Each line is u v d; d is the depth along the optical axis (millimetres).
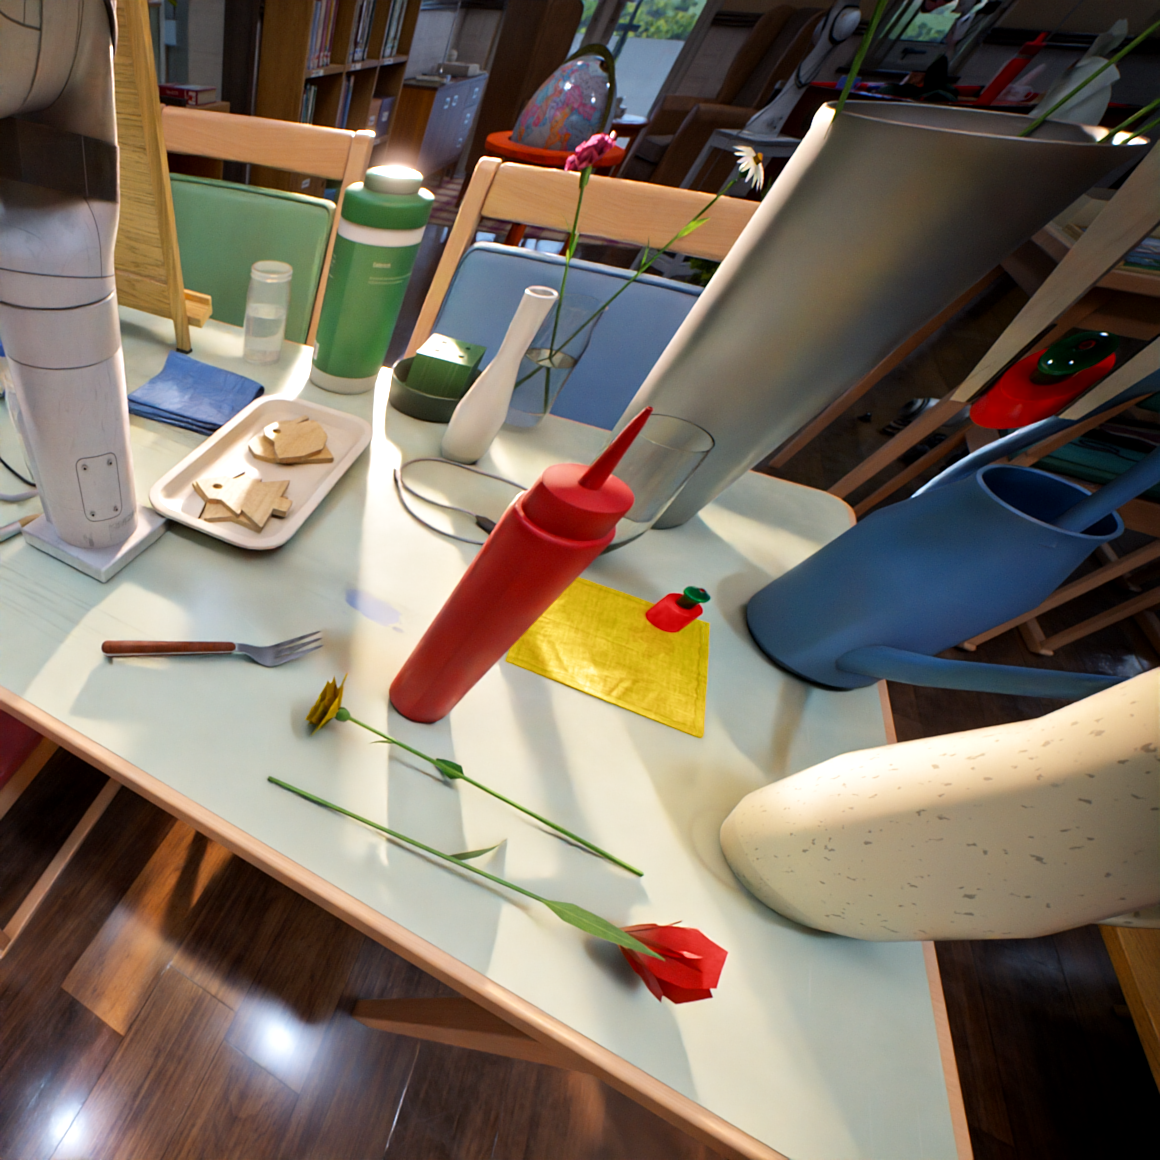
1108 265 220
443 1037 607
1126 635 1532
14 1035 878
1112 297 1115
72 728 354
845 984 276
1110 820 186
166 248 585
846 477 1547
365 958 963
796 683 396
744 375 385
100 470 376
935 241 301
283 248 811
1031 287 1295
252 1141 808
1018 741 210
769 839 283
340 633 412
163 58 3897
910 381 2525
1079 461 1191
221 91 2604
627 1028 261
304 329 871
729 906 297
